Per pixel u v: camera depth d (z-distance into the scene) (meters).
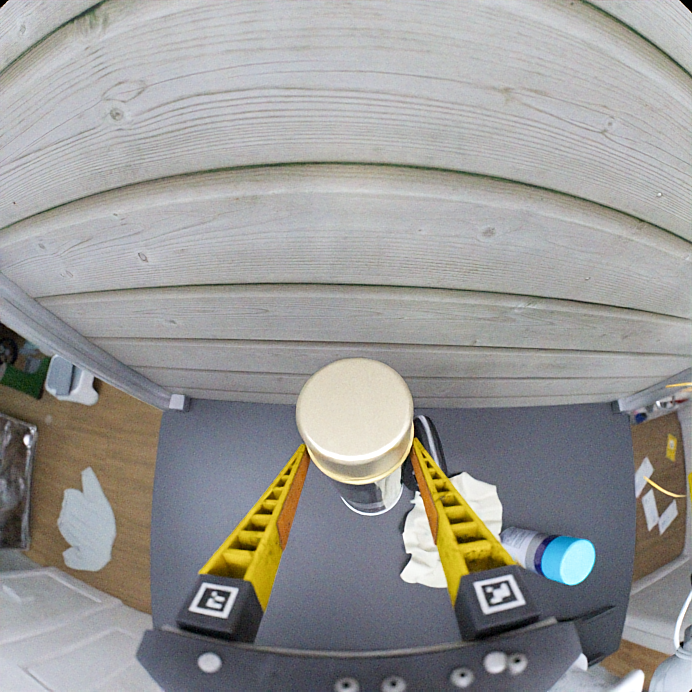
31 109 0.067
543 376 0.384
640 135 0.078
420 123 0.105
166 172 0.124
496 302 0.226
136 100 0.085
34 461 1.179
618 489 0.469
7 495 0.899
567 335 0.269
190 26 0.062
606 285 0.188
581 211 0.132
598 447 0.508
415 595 0.423
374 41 0.074
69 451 1.222
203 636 0.063
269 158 0.123
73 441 1.245
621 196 0.114
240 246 0.179
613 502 0.460
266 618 0.405
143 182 0.127
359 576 0.440
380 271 0.200
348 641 0.390
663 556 0.932
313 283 0.215
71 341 0.291
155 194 0.136
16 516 0.932
